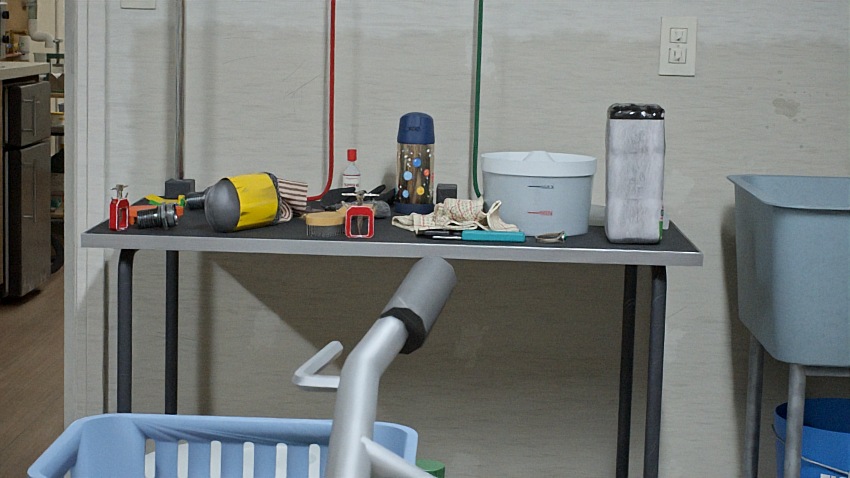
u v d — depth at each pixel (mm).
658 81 3423
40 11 9374
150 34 3439
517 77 3430
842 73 3411
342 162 3462
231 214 2894
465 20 3418
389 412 3525
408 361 3511
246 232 2931
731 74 3417
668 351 3493
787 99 3421
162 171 3474
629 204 2893
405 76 3436
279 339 3512
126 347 2935
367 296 3496
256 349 3516
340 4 3421
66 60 3579
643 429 3515
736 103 3424
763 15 3401
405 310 1039
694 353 3492
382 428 1586
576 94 3431
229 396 3531
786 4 3397
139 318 3515
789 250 2872
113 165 3476
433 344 3505
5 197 6535
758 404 3342
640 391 3505
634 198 2892
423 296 1065
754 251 3097
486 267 3481
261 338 3513
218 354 3520
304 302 3501
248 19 3430
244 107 3453
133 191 3481
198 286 3503
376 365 986
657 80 3423
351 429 875
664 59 3412
